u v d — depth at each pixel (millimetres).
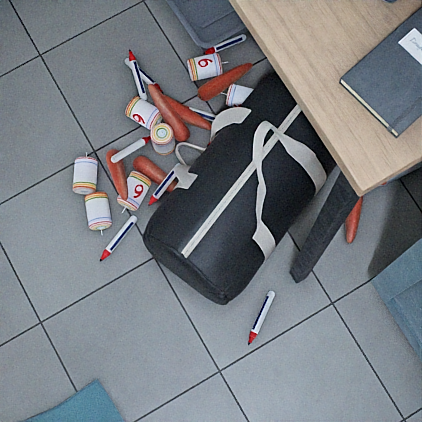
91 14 1847
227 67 1804
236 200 1464
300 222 1702
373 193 1717
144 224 1705
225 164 1494
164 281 1671
